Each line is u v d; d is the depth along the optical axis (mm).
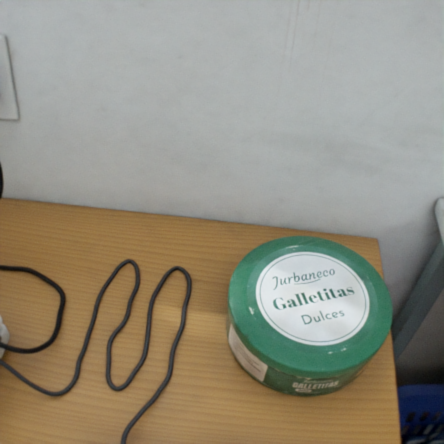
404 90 510
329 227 669
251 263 536
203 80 530
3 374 488
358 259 550
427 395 843
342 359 460
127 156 614
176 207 669
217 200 653
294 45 489
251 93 536
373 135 557
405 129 546
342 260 546
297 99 535
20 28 492
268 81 523
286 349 464
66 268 597
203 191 644
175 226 658
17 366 497
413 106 522
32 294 565
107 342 530
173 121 572
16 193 676
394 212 638
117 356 519
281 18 469
